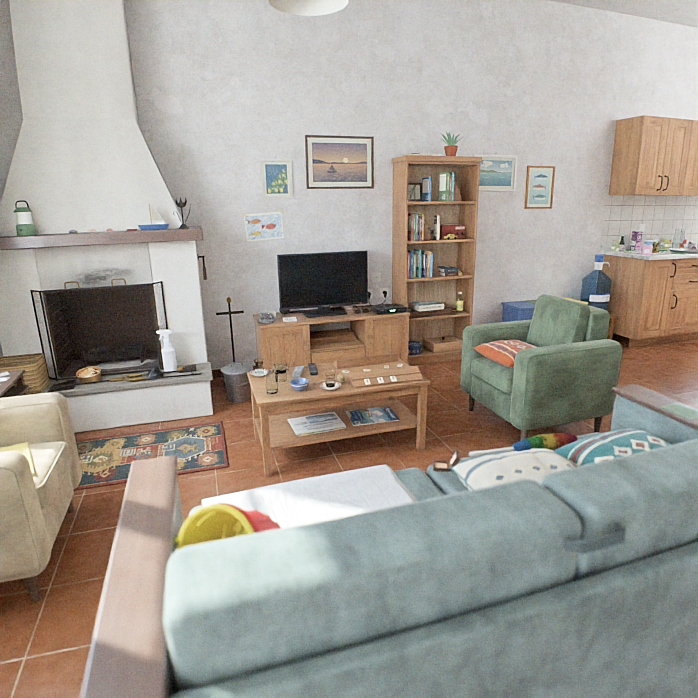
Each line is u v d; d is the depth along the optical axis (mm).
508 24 3965
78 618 1649
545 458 1577
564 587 993
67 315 3480
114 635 866
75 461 2169
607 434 1725
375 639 909
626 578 1011
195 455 2768
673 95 4642
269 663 849
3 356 3011
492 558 943
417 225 3938
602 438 1704
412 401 3494
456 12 3814
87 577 1843
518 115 4212
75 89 2937
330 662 837
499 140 4223
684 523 1110
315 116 3718
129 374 3175
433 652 874
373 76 3763
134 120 3080
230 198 3696
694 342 4811
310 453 2785
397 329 3936
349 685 834
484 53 3973
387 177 4016
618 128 4506
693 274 4573
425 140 4027
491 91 4080
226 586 831
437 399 3521
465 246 4235
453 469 1653
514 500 1061
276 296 4008
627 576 1015
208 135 3531
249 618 810
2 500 1535
